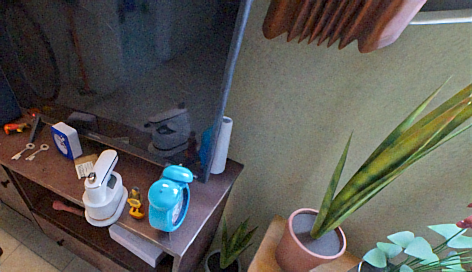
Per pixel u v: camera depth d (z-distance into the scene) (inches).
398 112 17.82
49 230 41.28
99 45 16.94
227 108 24.84
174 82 16.24
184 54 14.38
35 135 29.11
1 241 49.37
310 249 21.50
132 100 19.43
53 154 28.09
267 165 27.58
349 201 16.96
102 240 35.74
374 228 25.25
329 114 19.99
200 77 15.00
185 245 21.78
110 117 22.34
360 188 16.23
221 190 25.11
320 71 18.30
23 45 20.96
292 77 19.48
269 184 29.48
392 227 24.08
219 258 41.91
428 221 22.03
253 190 31.72
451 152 18.16
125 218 23.16
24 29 19.63
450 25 14.89
